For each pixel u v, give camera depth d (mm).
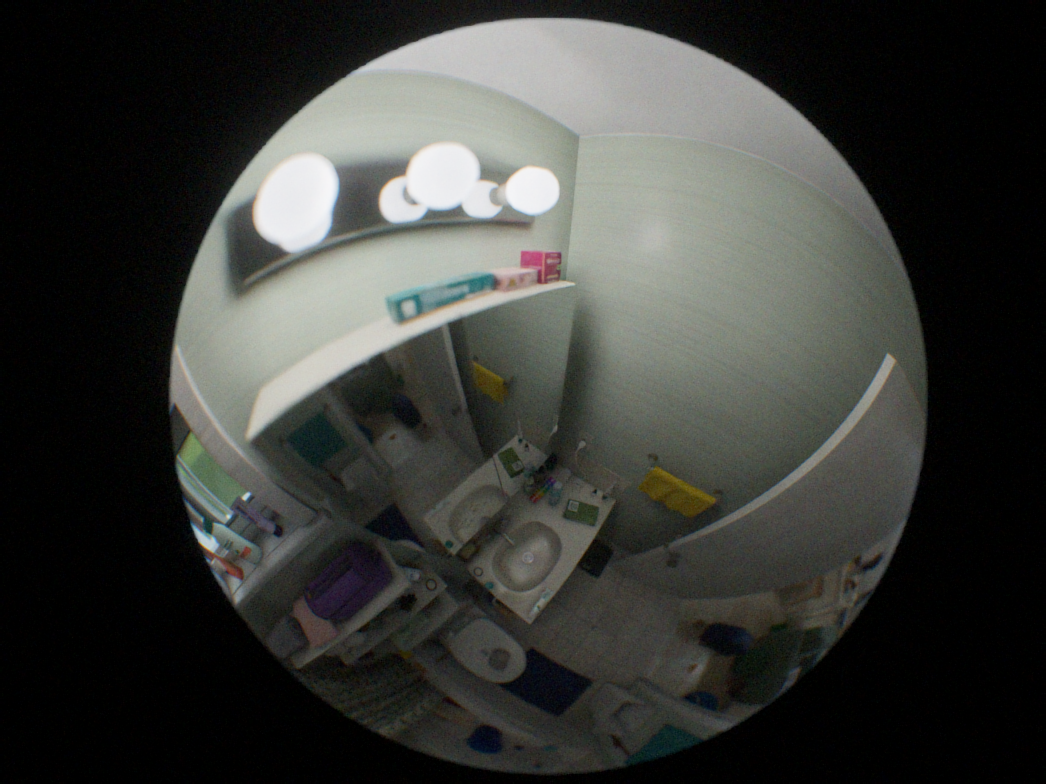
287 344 138
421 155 100
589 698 481
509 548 927
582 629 972
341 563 229
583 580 1283
